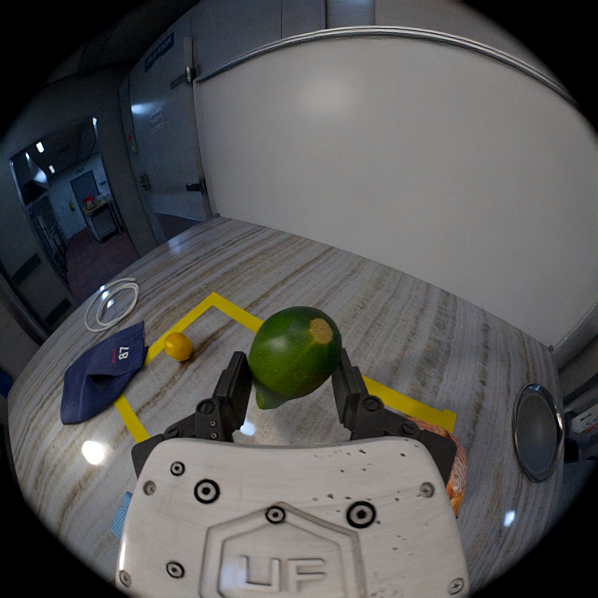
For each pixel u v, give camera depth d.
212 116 0.504
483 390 0.278
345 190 0.492
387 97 0.267
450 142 0.264
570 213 0.134
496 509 0.098
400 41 0.139
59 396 0.217
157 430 0.240
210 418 0.074
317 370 0.085
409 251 0.497
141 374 0.310
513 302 0.360
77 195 3.744
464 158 0.267
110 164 1.169
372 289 0.491
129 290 0.491
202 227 0.777
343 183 0.481
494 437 0.204
